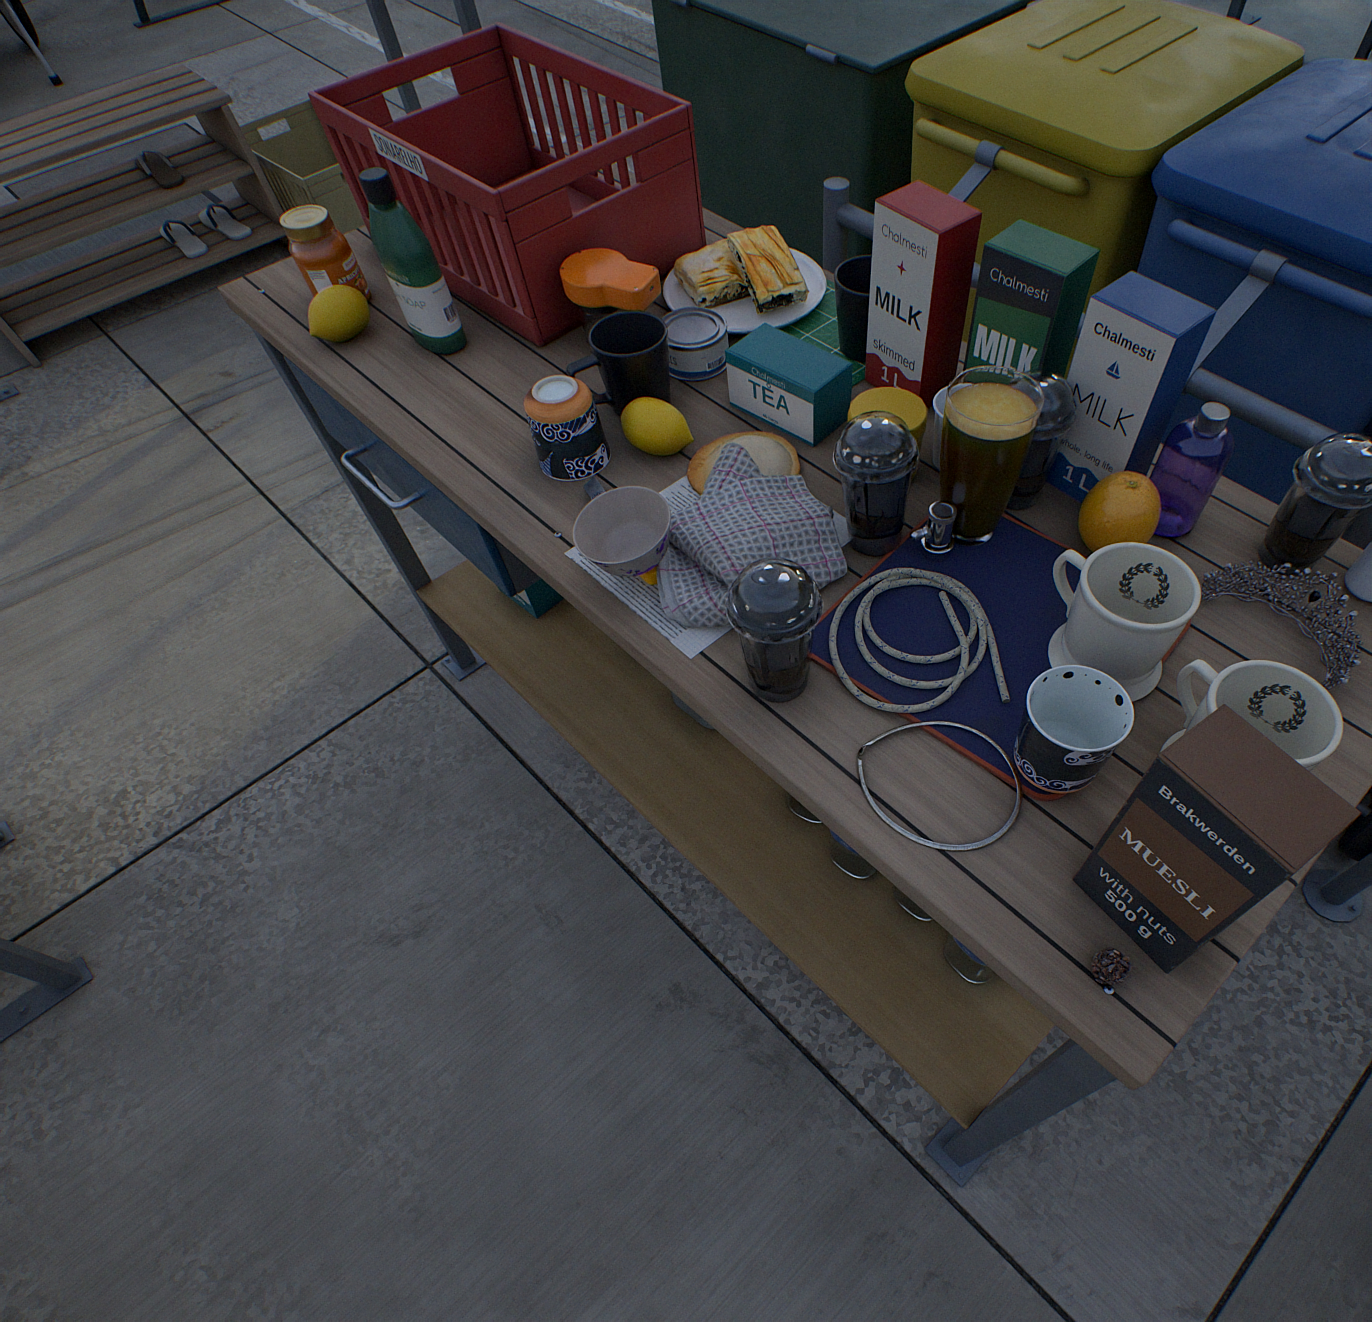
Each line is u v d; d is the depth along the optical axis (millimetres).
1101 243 1289
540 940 1518
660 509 796
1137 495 761
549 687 1485
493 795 1676
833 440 934
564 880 1579
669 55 1680
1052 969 621
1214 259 1179
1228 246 1108
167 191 2446
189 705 1806
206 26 3817
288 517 2110
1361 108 1153
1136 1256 1249
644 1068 1400
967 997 1191
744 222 1828
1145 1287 1228
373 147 991
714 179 1810
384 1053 1419
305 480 2179
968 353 865
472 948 1513
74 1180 1325
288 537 2070
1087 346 756
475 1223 1285
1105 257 1309
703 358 972
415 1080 1395
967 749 716
